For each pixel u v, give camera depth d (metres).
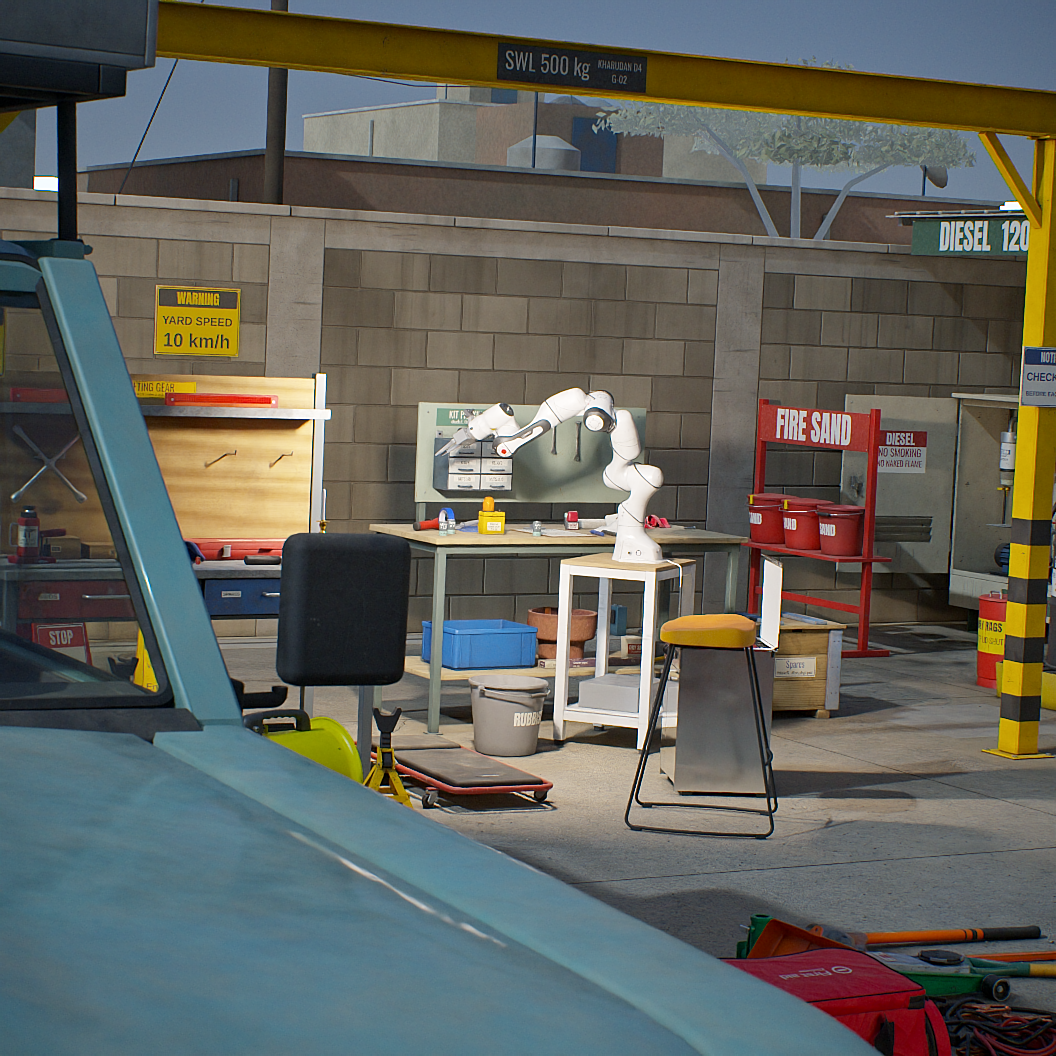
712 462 14.748
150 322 13.069
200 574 8.925
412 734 10.647
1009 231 14.185
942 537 15.230
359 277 13.602
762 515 14.372
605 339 14.339
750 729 9.549
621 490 11.619
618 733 10.909
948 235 14.642
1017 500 10.734
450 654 10.835
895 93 10.216
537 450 11.395
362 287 13.608
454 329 13.888
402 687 11.953
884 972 5.815
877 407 15.000
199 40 8.824
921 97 10.278
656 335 14.496
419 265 13.754
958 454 15.206
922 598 15.551
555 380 14.213
